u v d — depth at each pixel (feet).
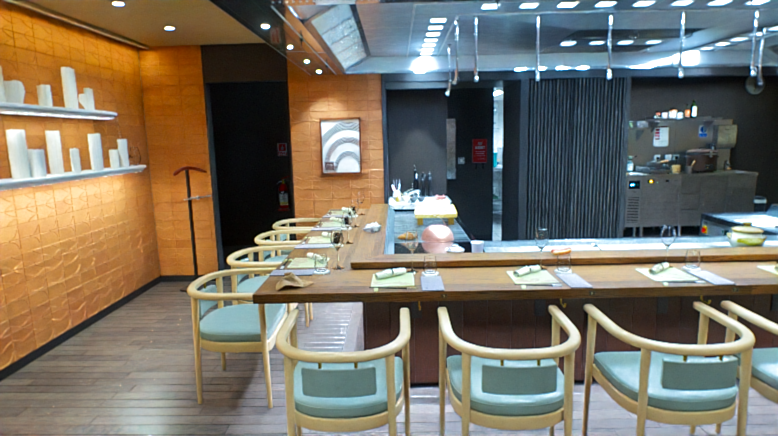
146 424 8.703
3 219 10.576
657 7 10.453
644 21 11.357
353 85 16.486
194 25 13.572
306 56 12.654
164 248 17.503
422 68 16.309
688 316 9.443
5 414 9.078
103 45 14.415
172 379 10.359
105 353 11.706
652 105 24.313
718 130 24.061
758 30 12.977
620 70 16.245
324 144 16.722
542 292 7.798
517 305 9.445
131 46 15.948
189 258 17.534
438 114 18.134
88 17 12.339
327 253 10.558
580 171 16.860
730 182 22.843
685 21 11.375
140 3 11.260
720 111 24.317
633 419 8.517
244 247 23.102
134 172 14.793
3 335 10.482
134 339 12.519
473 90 22.236
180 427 8.596
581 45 13.954
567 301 9.420
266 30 9.527
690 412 6.433
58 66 12.430
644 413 6.508
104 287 14.254
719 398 6.422
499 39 13.404
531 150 17.057
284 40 10.537
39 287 11.622
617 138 16.671
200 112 16.678
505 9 10.435
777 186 24.898
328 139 16.693
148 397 9.636
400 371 7.400
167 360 11.275
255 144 22.755
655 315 9.447
